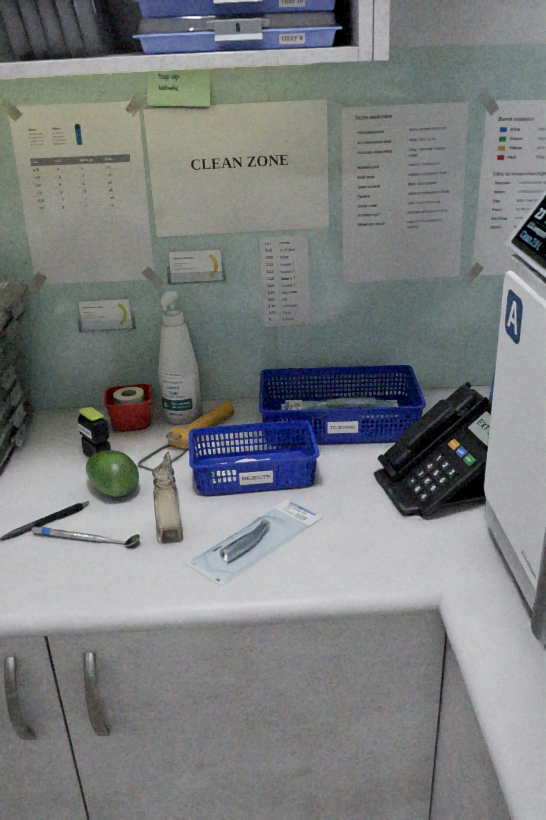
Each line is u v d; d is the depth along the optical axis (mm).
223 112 1255
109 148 1271
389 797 1159
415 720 1088
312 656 1024
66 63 875
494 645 884
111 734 1071
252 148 1281
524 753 751
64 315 1397
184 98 1237
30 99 1233
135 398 1366
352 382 1441
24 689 1026
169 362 1351
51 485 1231
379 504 1150
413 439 1171
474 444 1122
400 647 1025
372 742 1103
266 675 1035
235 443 1275
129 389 1399
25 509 1171
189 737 1080
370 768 1128
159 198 1311
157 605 968
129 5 1177
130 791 1125
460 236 1367
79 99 1237
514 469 894
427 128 1282
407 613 976
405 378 1432
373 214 1341
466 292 1415
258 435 1274
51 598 985
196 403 1397
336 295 1405
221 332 1426
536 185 1331
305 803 1155
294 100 1254
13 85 1223
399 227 1353
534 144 1301
